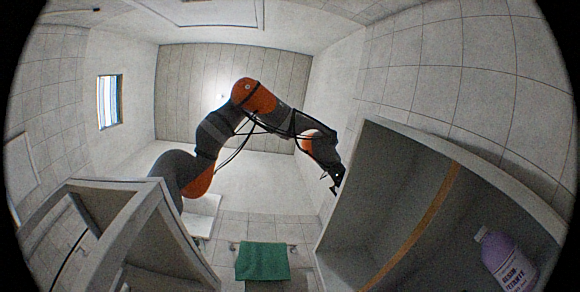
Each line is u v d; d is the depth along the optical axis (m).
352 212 0.538
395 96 0.609
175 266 0.282
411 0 0.363
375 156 0.459
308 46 1.583
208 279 0.280
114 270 0.066
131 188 0.169
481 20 0.134
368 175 0.483
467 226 0.237
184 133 2.116
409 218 0.462
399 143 0.456
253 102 0.562
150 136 1.905
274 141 2.385
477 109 0.246
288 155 2.474
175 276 0.305
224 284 0.627
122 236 0.098
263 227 1.097
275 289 0.668
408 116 0.537
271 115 0.612
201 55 1.746
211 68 1.846
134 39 1.003
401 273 0.286
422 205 0.419
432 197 0.386
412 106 0.514
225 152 2.159
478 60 0.206
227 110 0.620
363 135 0.425
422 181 0.439
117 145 1.190
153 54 1.486
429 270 0.305
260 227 1.091
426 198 0.409
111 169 1.092
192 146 2.122
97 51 0.553
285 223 1.177
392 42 0.590
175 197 0.390
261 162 2.087
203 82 1.899
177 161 0.506
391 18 0.558
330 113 1.320
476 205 0.226
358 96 0.916
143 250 0.252
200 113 2.054
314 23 0.954
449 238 0.283
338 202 0.506
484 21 0.125
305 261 0.877
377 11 0.572
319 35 1.183
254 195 1.431
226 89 1.996
